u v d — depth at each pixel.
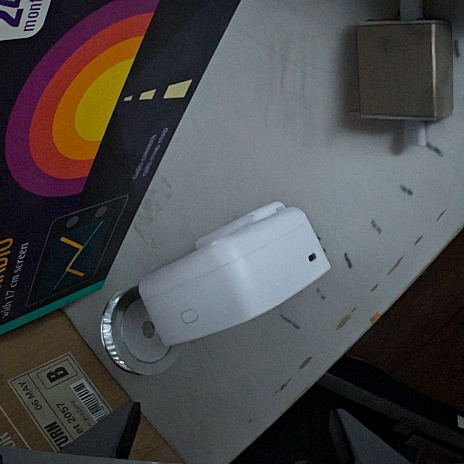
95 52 0.310
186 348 0.498
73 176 0.383
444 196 0.324
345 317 0.388
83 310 0.582
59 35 0.281
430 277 1.131
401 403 0.818
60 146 0.349
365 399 0.816
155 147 0.433
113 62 0.328
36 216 0.384
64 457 0.093
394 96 0.296
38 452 0.093
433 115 0.285
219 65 0.397
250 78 0.384
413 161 0.331
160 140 0.431
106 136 0.377
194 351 0.493
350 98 0.344
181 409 0.528
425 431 0.833
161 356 0.467
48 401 0.526
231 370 0.472
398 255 0.353
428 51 0.277
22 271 0.421
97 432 0.153
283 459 1.101
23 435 0.491
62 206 0.399
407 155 0.332
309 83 0.359
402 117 0.297
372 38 0.294
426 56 0.279
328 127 0.359
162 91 0.385
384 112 0.302
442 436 0.832
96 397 0.553
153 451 0.541
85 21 0.287
